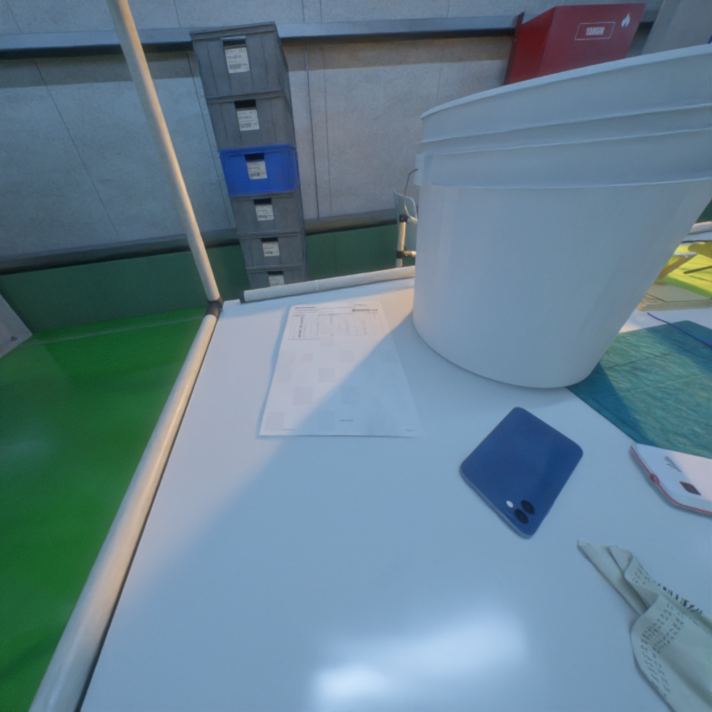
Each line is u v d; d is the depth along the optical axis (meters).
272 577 0.200
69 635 0.173
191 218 0.488
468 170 0.265
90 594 0.189
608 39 1.643
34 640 0.739
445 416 0.306
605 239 0.225
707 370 0.327
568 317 0.269
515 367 0.319
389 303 0.542
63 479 1.130
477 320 0.320
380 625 0.175
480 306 0.310
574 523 0.213
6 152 1.754
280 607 0.186
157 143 0.422
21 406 1.523
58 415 1.442
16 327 2.165
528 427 0.279
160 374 1.664
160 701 0.157
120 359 1.834
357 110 1.982
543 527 0.212
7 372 1.813
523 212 0.242
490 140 0.239
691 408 0.286
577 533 0.207
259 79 1.144
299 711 0.151
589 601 0.177
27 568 0.879
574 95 0.192
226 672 0.164
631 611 0.172
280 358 0.416
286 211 1.431
